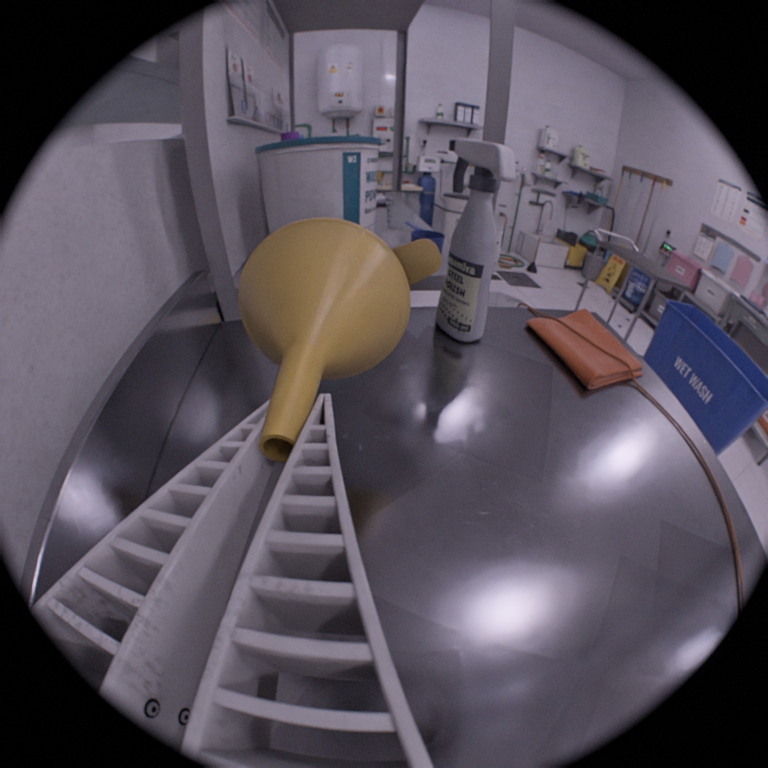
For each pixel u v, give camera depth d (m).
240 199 0.444
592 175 2.614
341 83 1.621
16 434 0.100
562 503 0.210
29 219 0.089
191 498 0.054
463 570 0.176
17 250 0.087
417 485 0.227
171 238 0.333
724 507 0.169
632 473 0.224
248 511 0.067
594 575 0.161
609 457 0.240
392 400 0.294
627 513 0.194
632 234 2.587
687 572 0.138
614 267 2.641
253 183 0.503
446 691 0.114
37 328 0.124
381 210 0.871
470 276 0.312
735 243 1.207
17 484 0.092
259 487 0.076
